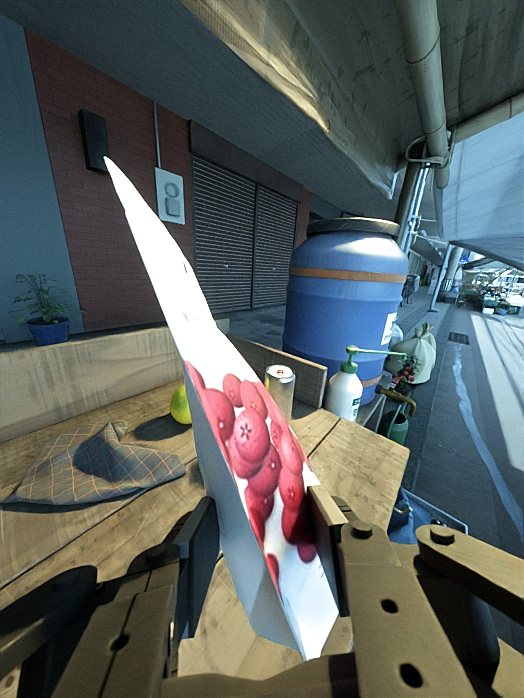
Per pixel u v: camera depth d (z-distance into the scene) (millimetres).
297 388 576
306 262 670
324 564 76
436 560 51
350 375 588
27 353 386
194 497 323
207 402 75
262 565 81
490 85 657
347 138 626
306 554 89
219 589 233
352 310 639
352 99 578
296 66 423
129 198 72
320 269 637
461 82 625
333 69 493
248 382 103
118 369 506
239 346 694
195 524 74
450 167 980
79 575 53
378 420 995
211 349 88
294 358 564
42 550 253
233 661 191
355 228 615
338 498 93
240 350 695
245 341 671
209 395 77
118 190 65
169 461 351
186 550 64
